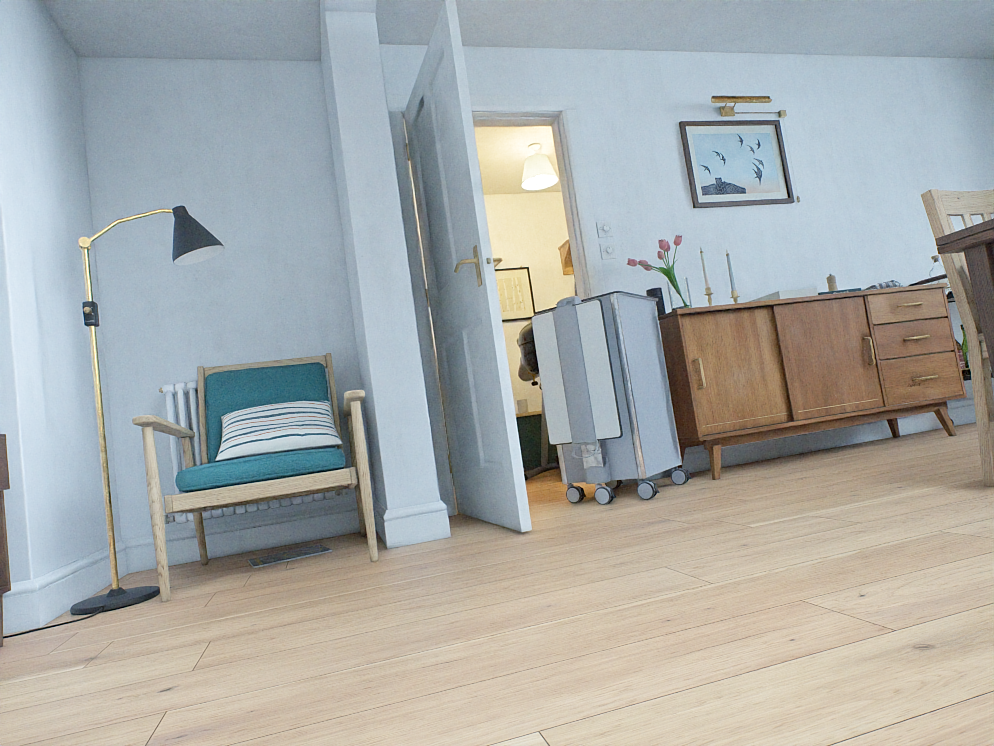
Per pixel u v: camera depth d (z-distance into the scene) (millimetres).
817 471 2718
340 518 2848
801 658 897
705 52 3676
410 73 3199
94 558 2277
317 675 1106
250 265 2893
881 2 3431
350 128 2470
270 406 2449
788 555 1447
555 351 2728
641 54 3562
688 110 3599
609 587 1395
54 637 1669
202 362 2794
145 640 1507
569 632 1142
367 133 2485
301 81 3052
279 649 1286
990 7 3634
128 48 2800
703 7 3252
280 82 3026
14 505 1848
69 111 2622
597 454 2668
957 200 2004
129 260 2767
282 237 2944
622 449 2660
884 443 3410
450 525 2670
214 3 2602
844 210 3799
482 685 961
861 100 3933
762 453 3441
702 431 2909
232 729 931
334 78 2477
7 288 1908
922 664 827
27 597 1815
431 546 2230
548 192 5414
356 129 2476
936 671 803
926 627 942
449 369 2924
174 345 2773
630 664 961
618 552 1722
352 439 2632
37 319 2080
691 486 2810
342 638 1300
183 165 2870
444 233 2709
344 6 2490
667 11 3242
